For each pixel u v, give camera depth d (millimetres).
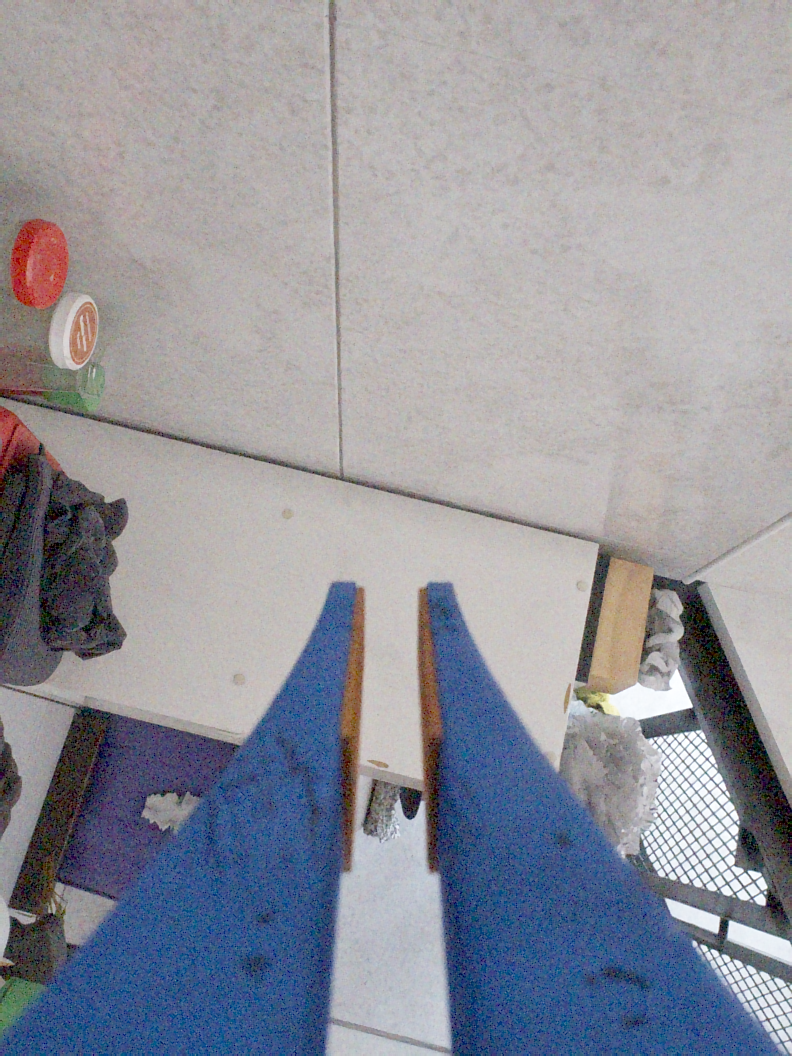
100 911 1536
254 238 502
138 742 1381
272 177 446
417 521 840
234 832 67
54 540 656
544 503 791
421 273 495
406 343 575
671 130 357
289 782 74
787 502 667
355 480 854
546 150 384
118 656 791
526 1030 50
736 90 332
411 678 798
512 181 407
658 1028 50
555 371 563
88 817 1349
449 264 481
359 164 421
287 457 838
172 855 65
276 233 492
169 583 811
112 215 515
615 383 559
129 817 1351
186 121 422
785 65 317
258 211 476
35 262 475
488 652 808
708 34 313
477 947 57
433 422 682
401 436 723
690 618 945
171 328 636
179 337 647
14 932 761
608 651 821
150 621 801
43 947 755
